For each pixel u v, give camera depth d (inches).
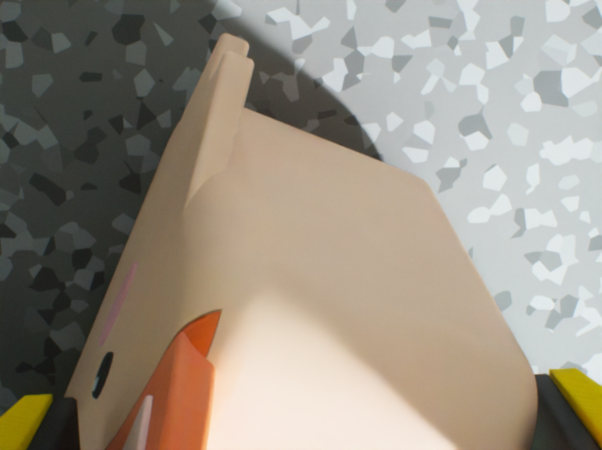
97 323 6.30
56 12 6.18
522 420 4.37
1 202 6.42
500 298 6.78
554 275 6.76
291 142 5.86
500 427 4.34
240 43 5.77
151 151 6.41
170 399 3.99
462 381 4.35
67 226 6.48
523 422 4.37
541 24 6.38
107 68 6.27
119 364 5.17
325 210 5.14
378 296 4.49
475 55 6.40
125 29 6.22
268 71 6.34
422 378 4.31
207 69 5.80
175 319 4.35
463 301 4.81
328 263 4.59
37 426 4.50
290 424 4.22
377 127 6.46
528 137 6.54
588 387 4.56
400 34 6.34
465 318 4.65
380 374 4.27
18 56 6.22
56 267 6.54
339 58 6.35
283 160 5.54
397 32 6.33
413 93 6.43
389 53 6.36
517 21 6.36
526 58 6.42
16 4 6.15
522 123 6.51
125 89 6.31
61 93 6.29
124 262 6.15
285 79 6.36
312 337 4.23
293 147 5.79
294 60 6.33
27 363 6.67
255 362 4.17
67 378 6.71
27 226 6.47
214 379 4.13
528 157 6.57
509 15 6.35
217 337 4.17
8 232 6.47
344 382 4.23
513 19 6.36
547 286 6.78
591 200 6.66
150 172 6.44
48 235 6.49
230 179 5.06
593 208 6.67
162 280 4.90
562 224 6.69
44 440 4.34
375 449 4.27
